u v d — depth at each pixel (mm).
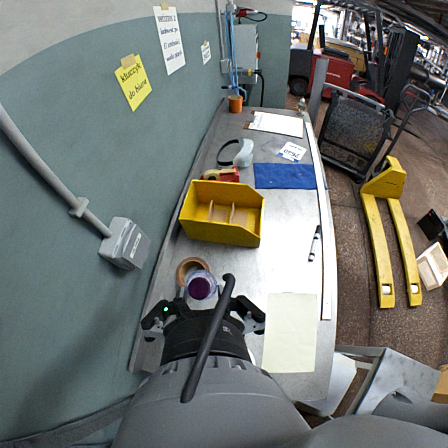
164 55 381
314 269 537
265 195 696
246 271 559
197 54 579
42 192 184
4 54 65
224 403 56
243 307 213
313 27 1749
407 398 229
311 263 548
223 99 1036
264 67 1424
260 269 557
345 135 1511
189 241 627
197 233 584
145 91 359
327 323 449
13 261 144
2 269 127
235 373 78
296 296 501
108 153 302
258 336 459
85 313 272
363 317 1137
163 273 550
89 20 146
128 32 236
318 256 556
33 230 175
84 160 250
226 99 1207
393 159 1348
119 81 272
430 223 1273
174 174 604
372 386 331
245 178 748
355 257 1399
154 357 444
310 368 390
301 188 696
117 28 207
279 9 897
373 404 296
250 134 904
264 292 521
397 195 1502
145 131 403
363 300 1205
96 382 269
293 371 393
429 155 2037
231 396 61
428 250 1193
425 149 2123
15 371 109
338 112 1388
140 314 470
